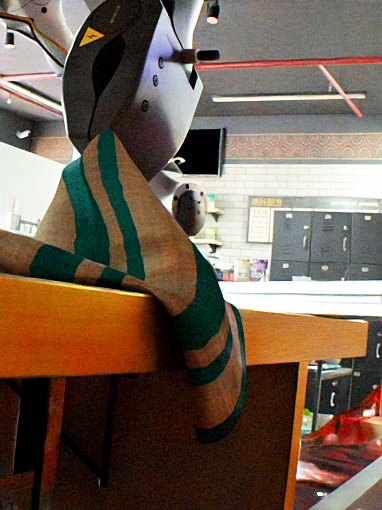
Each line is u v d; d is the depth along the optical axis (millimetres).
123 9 611
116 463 1158
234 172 9662
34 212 6659
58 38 1151
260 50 7279
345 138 9023
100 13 621
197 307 454
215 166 9731
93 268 456
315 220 6552
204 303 459
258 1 6146
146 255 502
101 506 1159
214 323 457
